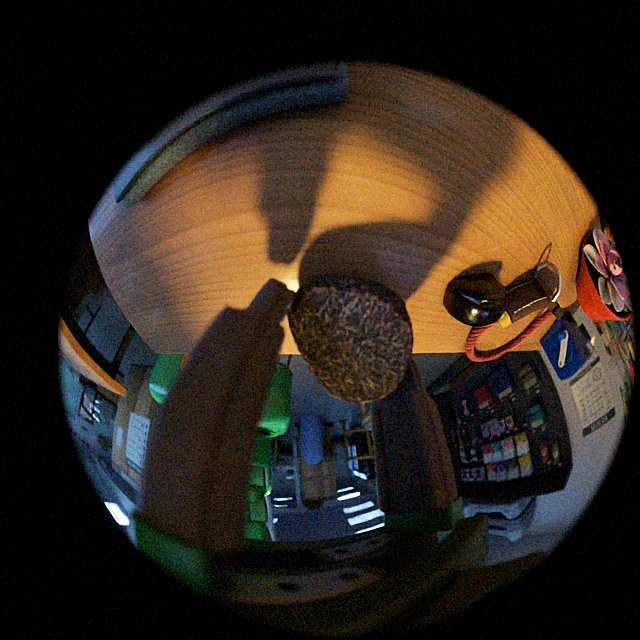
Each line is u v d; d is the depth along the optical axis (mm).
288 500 6531
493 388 1738
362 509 4237
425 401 61
